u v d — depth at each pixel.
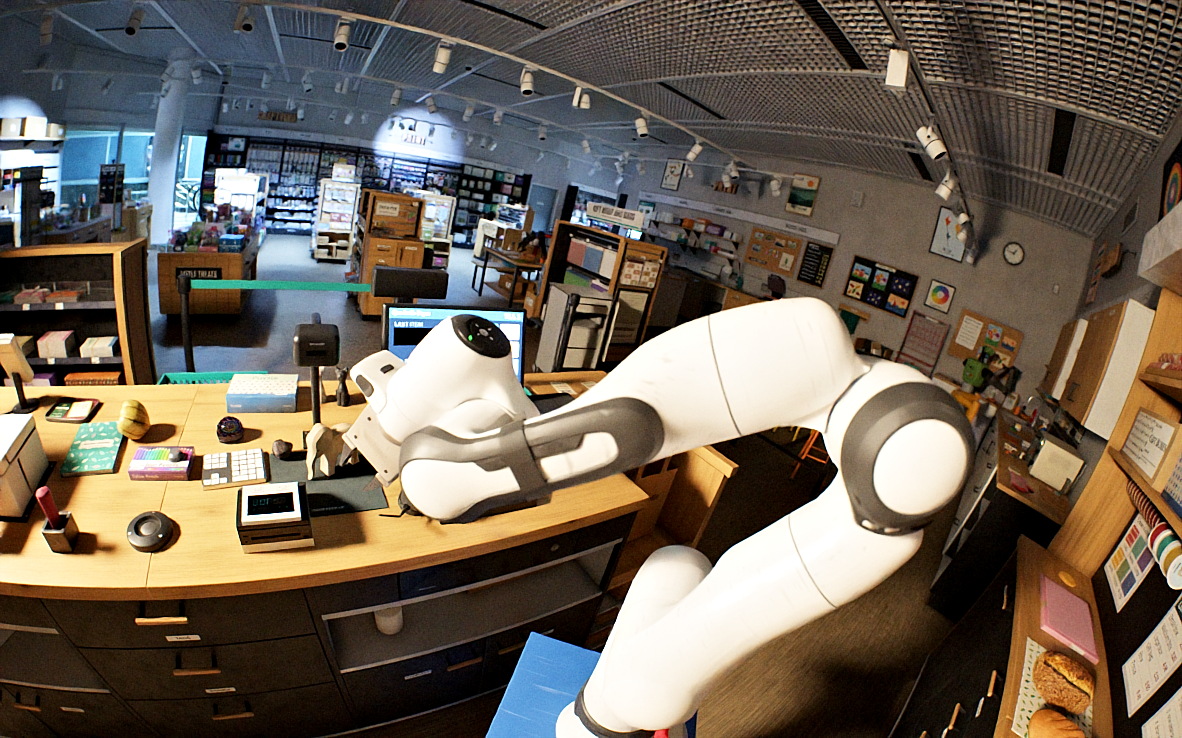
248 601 0.525
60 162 2.709
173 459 0.604
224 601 0.494
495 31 4.023
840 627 1.725
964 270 4.676
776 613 0.323
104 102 3.147
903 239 5.393
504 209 9.179
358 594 0.671
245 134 6.629
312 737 0.728
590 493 1.024
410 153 9.176
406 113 8.737
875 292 5.806
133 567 0.386
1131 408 0.816
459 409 0.418
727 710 1.257
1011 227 4.037
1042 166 2.501
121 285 1.234
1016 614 0.756
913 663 1.465
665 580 0.446
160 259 2.586
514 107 8.160
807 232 6.677
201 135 5.874
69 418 0.537
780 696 1.327
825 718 1.209
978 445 4.176
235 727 0.561
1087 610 0.670
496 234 8.618
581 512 0.947
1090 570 0.864
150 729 0.395
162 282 2.667
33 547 0.259
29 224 1.418
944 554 2.241
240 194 4.965
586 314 4.083
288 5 1.922
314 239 6.561
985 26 1.406
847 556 0.300
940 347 4.962
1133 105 0.977
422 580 0.751
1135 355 1.041
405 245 4.127
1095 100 1.246
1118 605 0.565
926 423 0.224
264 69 5.653
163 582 0.402
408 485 0.354
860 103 3.470
